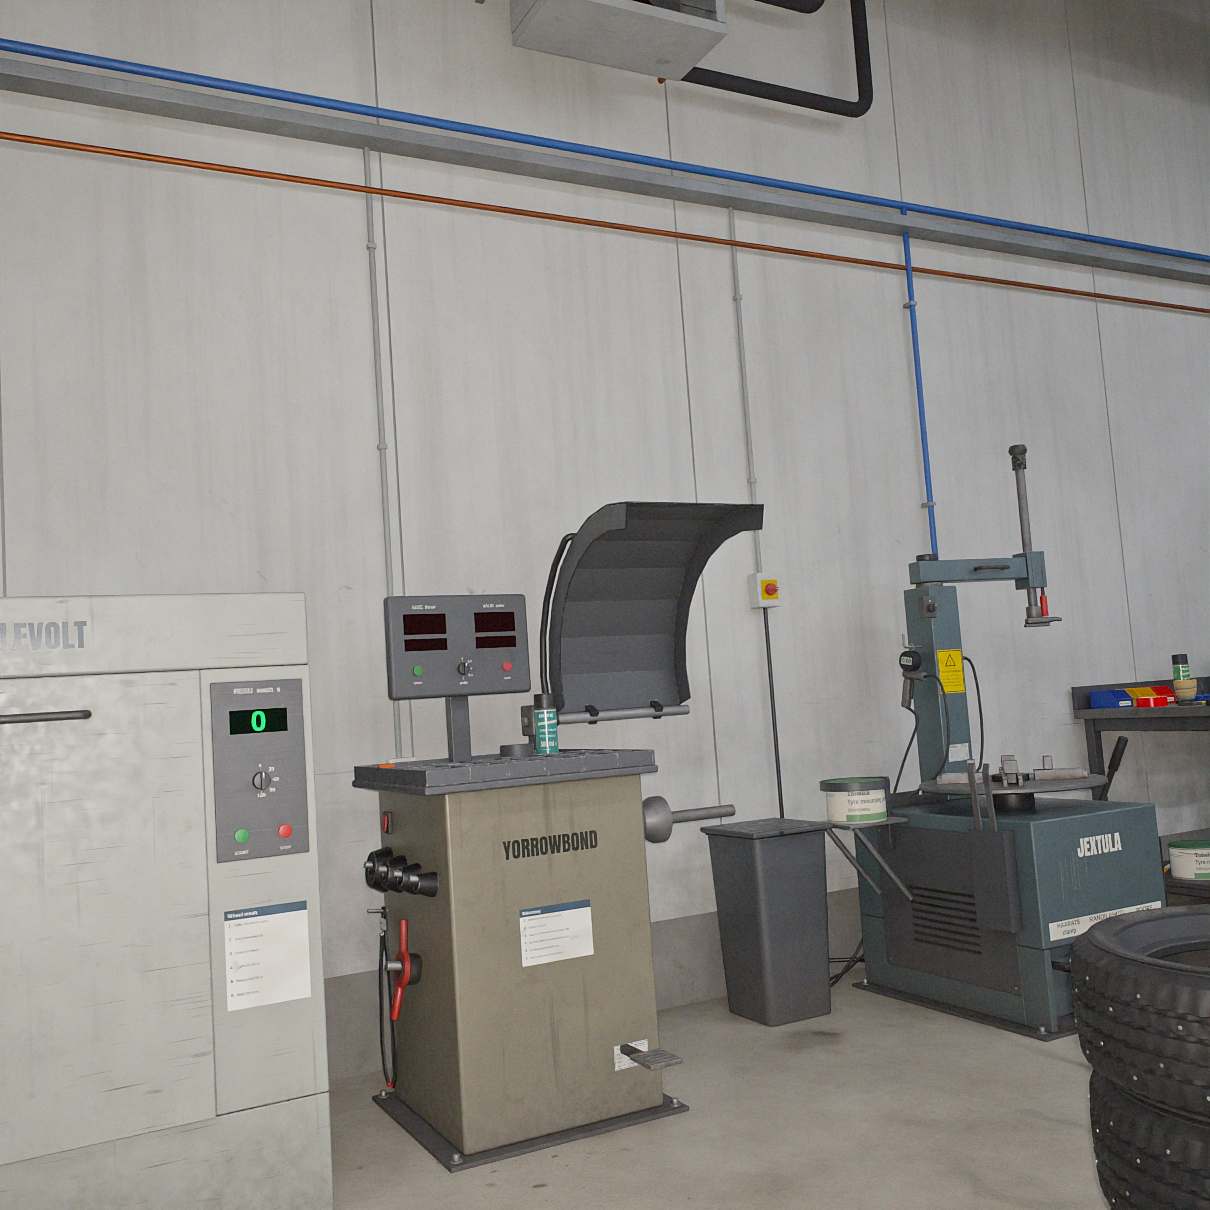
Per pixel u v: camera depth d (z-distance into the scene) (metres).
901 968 4.030
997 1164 2.594
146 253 3.528
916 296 4.969
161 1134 2.310
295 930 2.468
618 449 4.214
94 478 3.393
